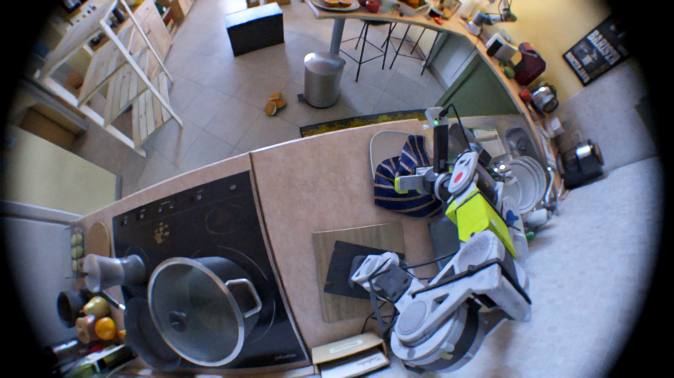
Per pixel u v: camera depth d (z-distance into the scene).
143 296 0.350
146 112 1.232
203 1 2.211
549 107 0.789
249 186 0.484
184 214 0.441
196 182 0.473
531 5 0.521
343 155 0.540
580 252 0.241
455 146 0.643
